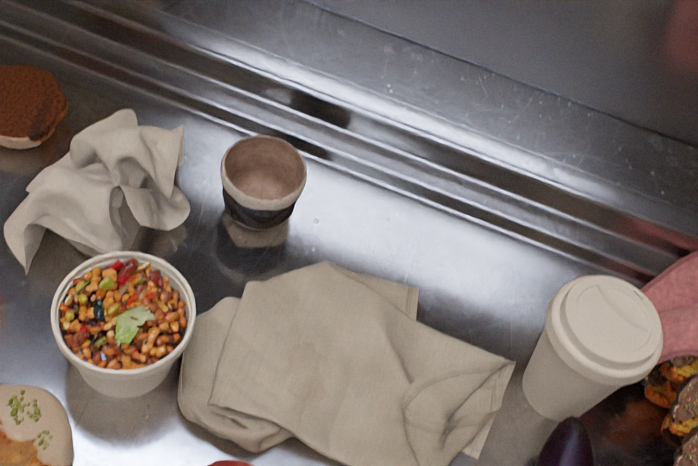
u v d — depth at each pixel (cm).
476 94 90.9
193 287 78.7
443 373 75.5
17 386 68.8
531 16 87.1
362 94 88.3
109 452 69.2
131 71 89.5
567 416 75.8
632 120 92.2
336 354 75.7
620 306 70.1
